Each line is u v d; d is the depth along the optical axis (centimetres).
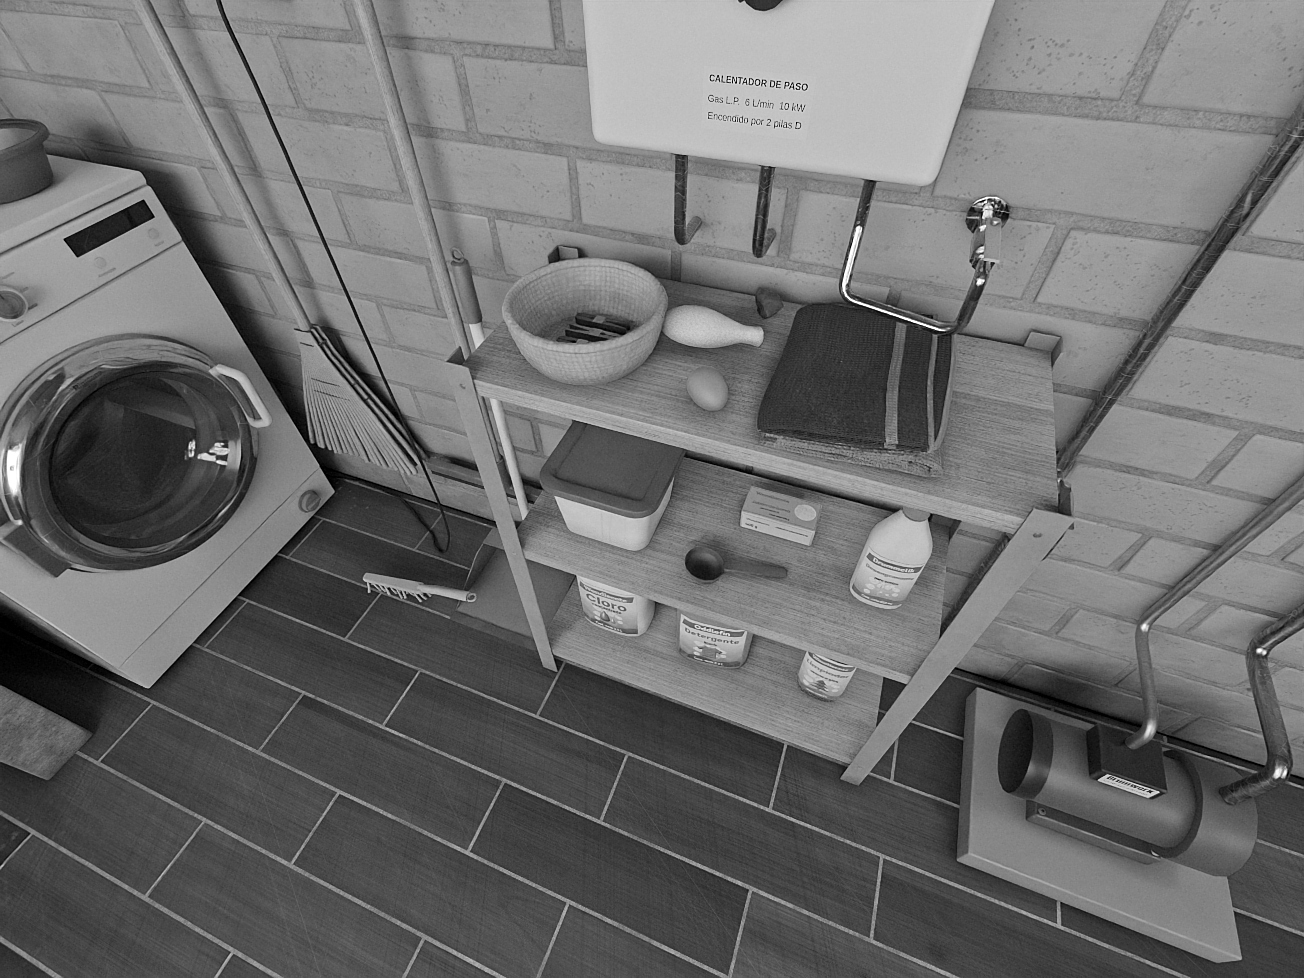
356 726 128.0
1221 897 100.8
